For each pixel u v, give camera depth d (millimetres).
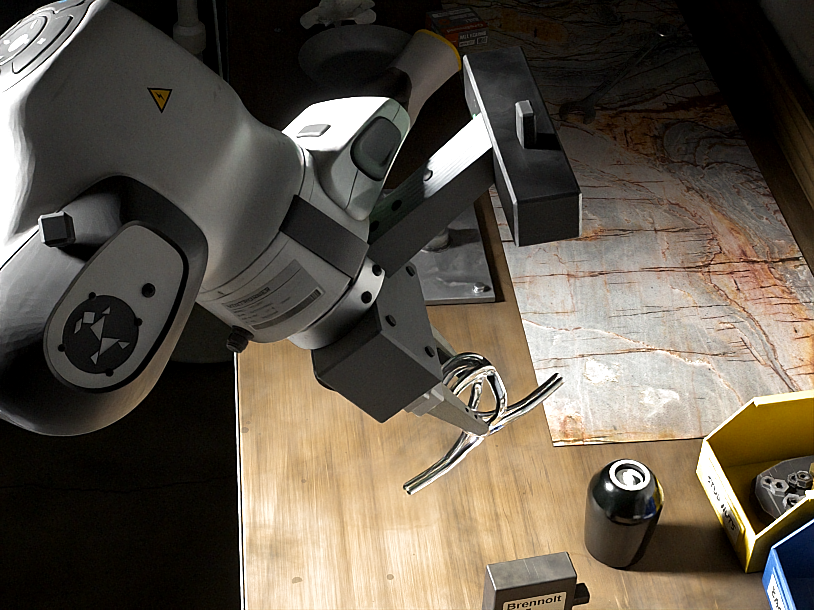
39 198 591
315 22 1763
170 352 629
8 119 587
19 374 585
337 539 1165
